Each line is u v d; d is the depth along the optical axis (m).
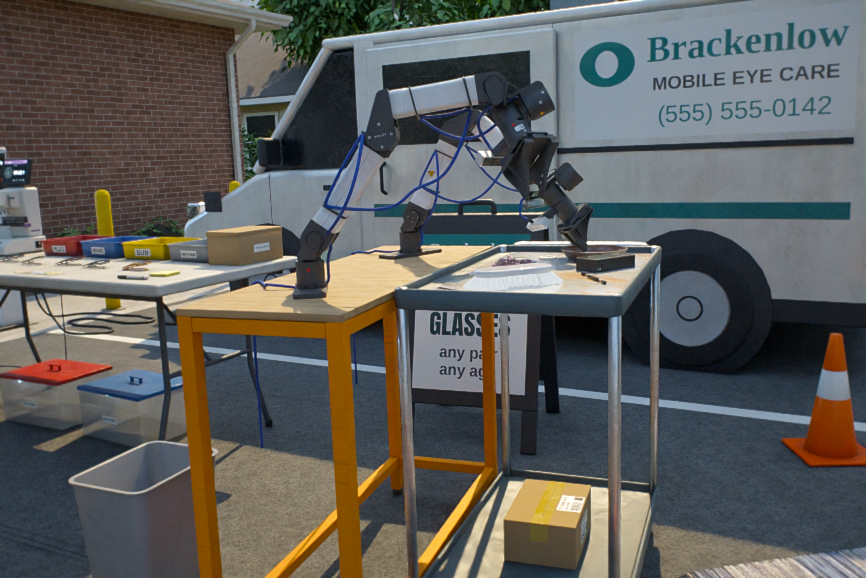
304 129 5.058
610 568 1.613
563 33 4.114
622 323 4.201
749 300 3.860
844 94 3.541
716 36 3.759
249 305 1.600
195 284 2.808
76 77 8.832
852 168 3.572
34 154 8.439
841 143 3.567
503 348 2.436
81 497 1.885
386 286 1.774
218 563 1.696
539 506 2.036
